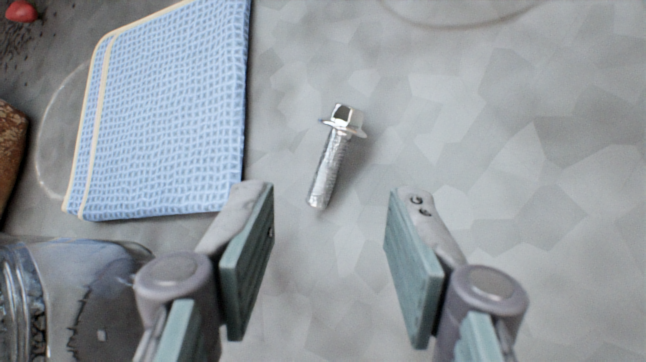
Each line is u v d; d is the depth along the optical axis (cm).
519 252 13.4
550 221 13.2
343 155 16.4
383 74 17.6
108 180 24.4
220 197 19.4
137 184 22.9
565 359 12.2
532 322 12.8
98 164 25.3
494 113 14.8
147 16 28.1
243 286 7.9
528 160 13.9
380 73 17.6
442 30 16.6
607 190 12.6
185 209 20.6
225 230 8.4
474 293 6.7
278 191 19.0
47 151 31.0
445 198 15.0
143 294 6.4
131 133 24.3
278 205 18.8
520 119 14.3
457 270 7.4
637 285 11.7
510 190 14.0
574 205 12.9
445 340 7.4
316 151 18.4
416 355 14.3
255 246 9.2
